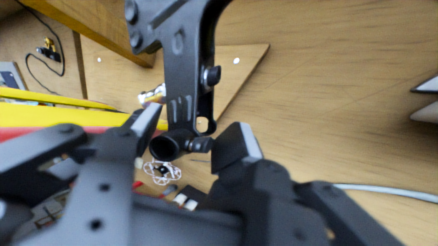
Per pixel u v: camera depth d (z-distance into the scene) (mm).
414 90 118
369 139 148
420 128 127
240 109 205
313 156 182
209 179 309
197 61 55
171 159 72
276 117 185
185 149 68
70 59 394
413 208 153
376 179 159
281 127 187
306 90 157
